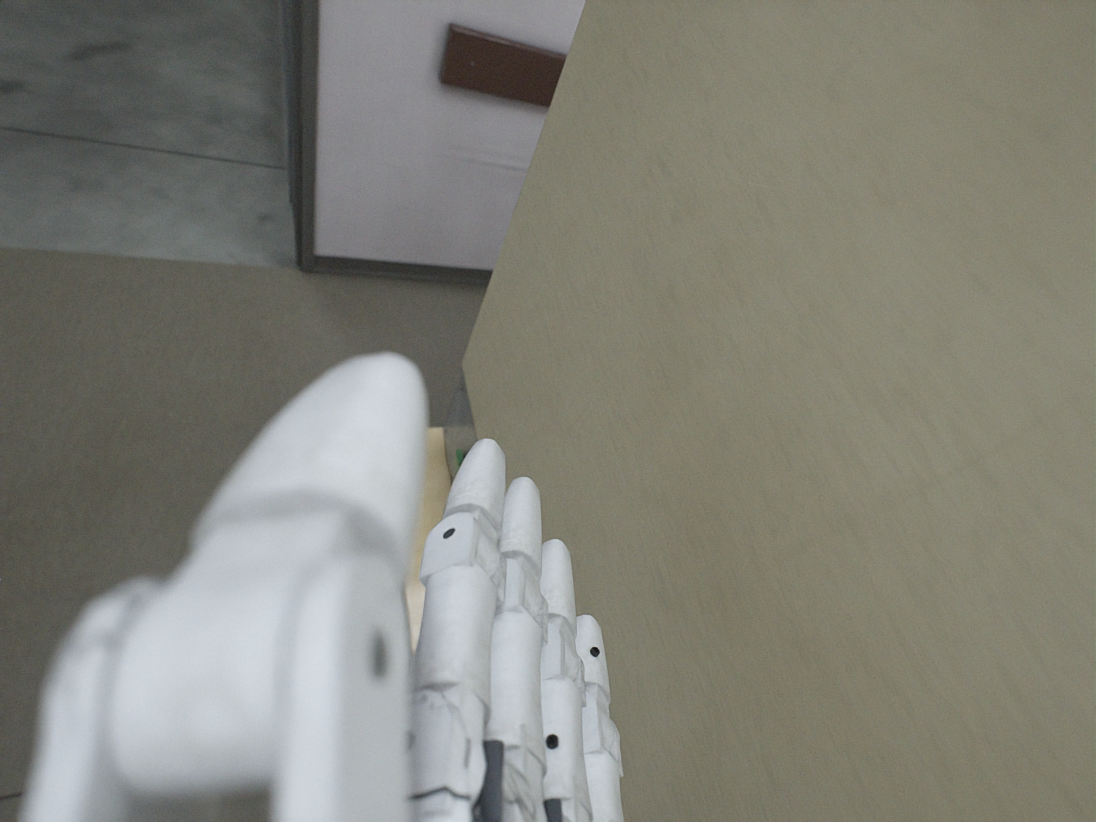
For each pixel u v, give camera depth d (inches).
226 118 74.41
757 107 6.87
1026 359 4.45
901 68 5.27
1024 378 4.47
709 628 7.97
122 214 60.90
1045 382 4.35
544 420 12.89
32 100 64.86
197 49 79.81
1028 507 4.47
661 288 8.73
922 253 5.15
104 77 70.70
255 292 61.52
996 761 4.74
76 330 52.42
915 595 5.31
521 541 5.58
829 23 5.94
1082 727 4.21
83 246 57.26
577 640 6.31
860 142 5.66
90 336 52.58
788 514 6.64
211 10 85.81
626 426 9.77
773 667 6.92
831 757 6.21
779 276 6.65
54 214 58.04
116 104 69.00
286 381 57.13
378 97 51.66
